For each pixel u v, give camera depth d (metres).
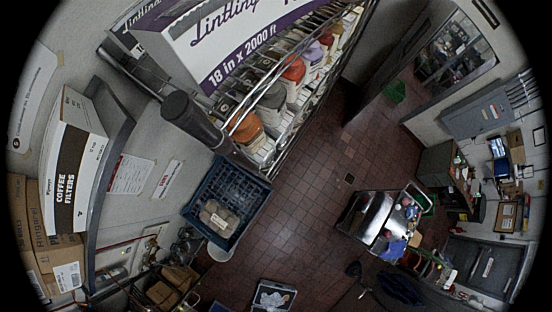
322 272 1.785
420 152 2.033
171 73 0.163
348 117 1.968
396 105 2.149
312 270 1.791
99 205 0.175
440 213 1.872
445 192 1.490
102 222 0.390
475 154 1.033
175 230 1.256
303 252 1.831
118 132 0.176
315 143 2.030
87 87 0.162
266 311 1.493
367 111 2.113
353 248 1.831
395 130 2.078
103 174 0.171
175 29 0.075
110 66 0.205
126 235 0.592
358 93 2.157
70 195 0.104
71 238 0.108
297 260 1.814
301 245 1.845
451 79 2.425
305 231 1.872
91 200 0.157
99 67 0.171
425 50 1.917
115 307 0.468
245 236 1.858
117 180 0.436
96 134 0.142
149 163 0.602
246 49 0.173
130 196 0.552
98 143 0.152
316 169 1.982
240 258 1.812
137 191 0.591
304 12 0.200
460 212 1.502
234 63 0.175
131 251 0.647
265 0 0.120
